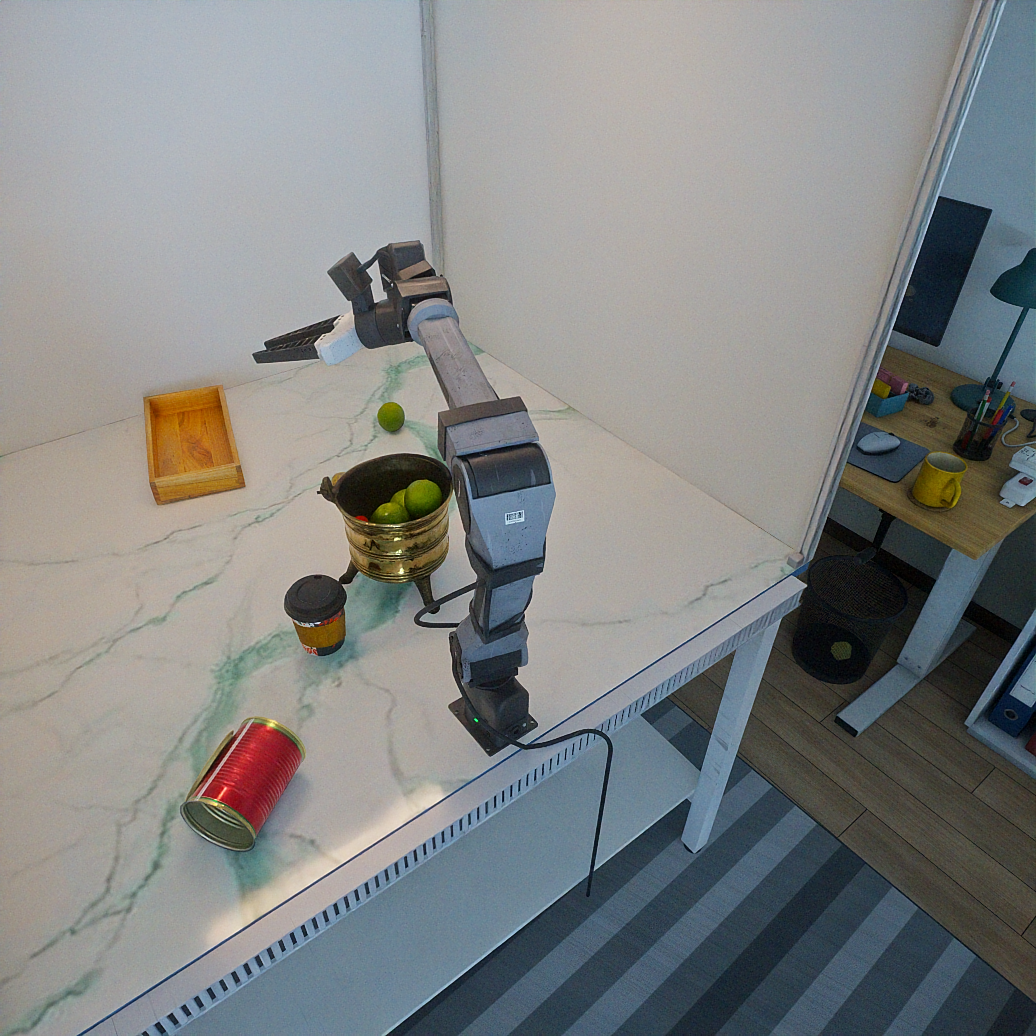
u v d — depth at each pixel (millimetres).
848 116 936
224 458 1432
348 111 1511
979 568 1911
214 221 1464
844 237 997
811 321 1082
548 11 1258
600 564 1231
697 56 1070
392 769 937
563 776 1701
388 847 863
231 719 991
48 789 911
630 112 1200
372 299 949
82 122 1261
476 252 1680
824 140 971
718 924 1679
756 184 1071
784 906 1711
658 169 1198
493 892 1500
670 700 2148
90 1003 736
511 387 1675
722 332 1216
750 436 1250
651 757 1741
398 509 1079
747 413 1237
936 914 1707
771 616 1185
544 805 1646
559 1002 1556
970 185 1966
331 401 1619
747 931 1668
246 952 776
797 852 1808
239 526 1294
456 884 1512
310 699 1017
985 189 1942
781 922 1684
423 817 892
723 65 1044
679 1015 1540
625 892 1730
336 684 1037
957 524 1603
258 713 999
